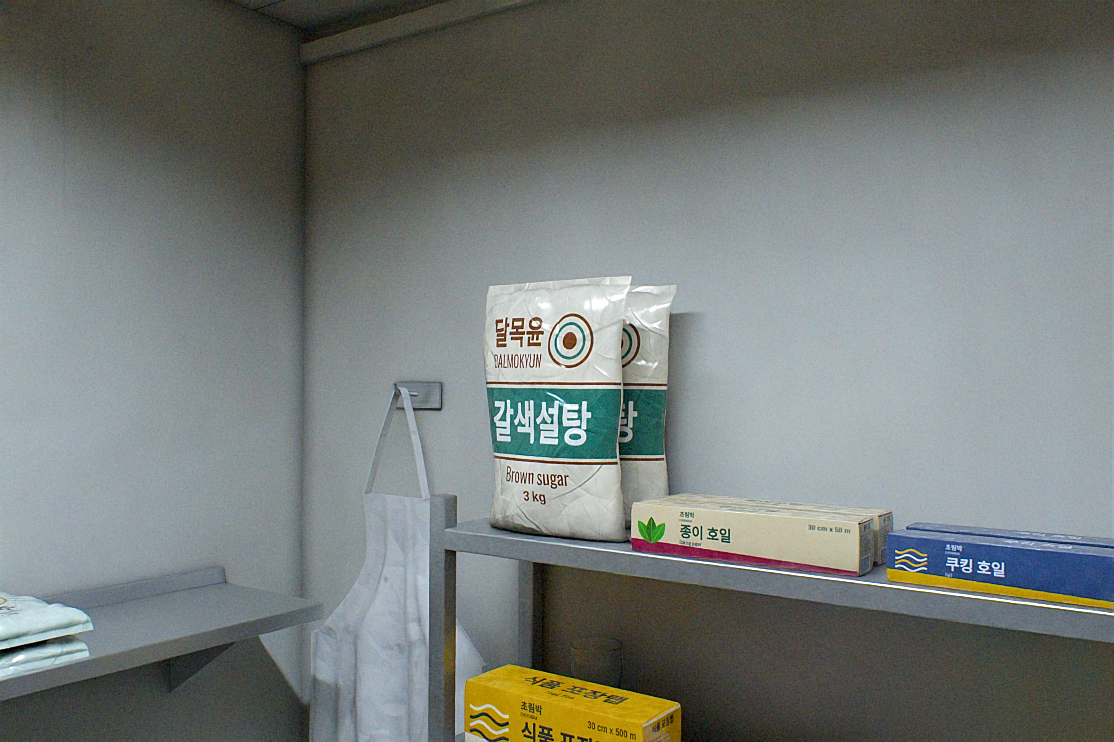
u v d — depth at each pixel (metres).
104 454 1.699
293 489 2.040
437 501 1.485
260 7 1.942
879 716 1.353
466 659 1.720
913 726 1.326
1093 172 1.209
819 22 1.416
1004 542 1.055
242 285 1.936
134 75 1.747
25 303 1.589
